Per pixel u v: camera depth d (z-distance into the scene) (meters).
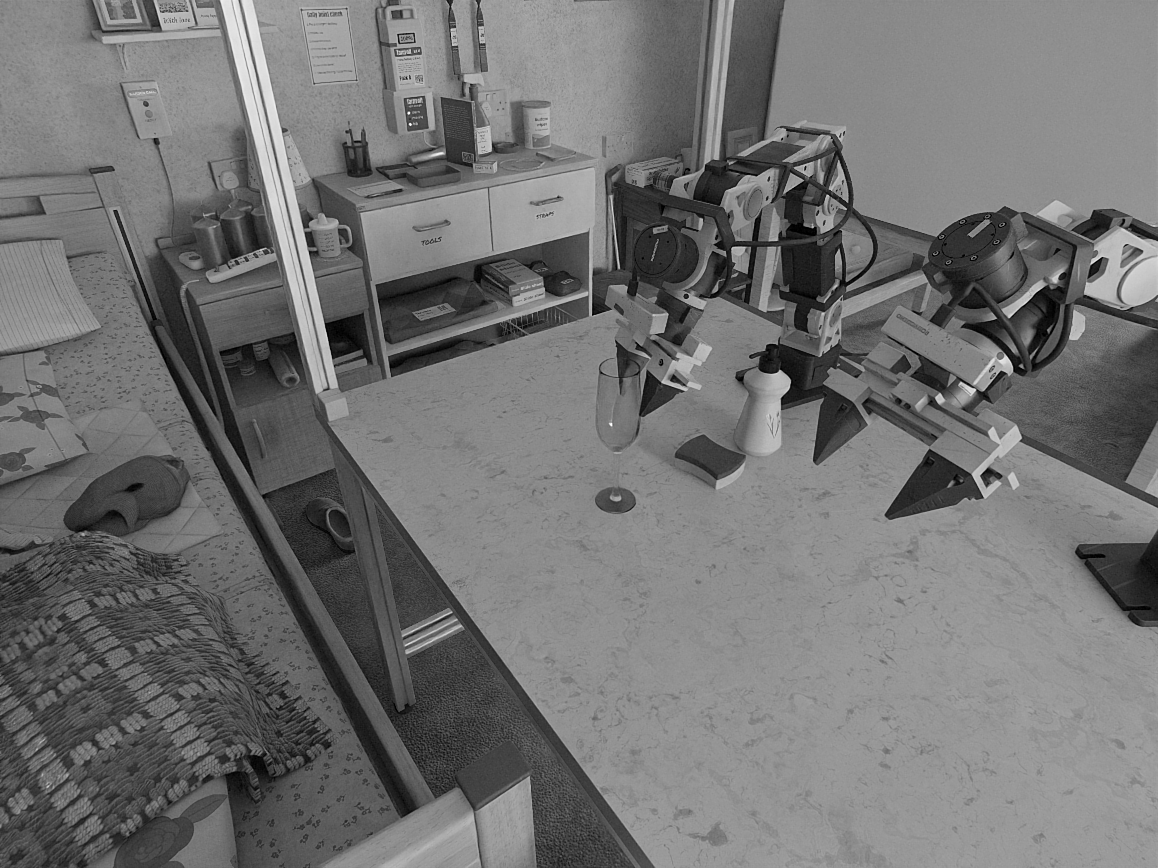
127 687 0.876
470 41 2.501
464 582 0.899
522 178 2.430
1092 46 1.591
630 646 0.818
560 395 1.264
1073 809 0.665
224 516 1.358
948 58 1.834
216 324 1.962
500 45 2.570
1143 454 1.800
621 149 3.050
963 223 0.586
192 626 1.003
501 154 2.622
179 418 1.629
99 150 2.027
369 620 1.929
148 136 2.055
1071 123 1.670
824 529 0.978
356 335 2.364
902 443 1.144
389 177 2.344
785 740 0.722
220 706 0.878
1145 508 1.014
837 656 0.806
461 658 1.827
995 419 0.592
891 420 0.641
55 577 1.062
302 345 1.155
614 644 0.820
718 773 0.694
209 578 1.226
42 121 1.926
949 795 0.676
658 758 0.707
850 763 0.702
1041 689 0.771
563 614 0.856
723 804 0.669
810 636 0.829
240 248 2.077
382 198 2.185
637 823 0.655
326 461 2.364
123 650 0.925
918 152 1.975
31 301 1.677
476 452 1.125
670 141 3.228
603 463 1.101
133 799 0.773
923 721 0.740
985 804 0.669
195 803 0.790
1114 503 1.023
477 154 2.439
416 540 0.961
